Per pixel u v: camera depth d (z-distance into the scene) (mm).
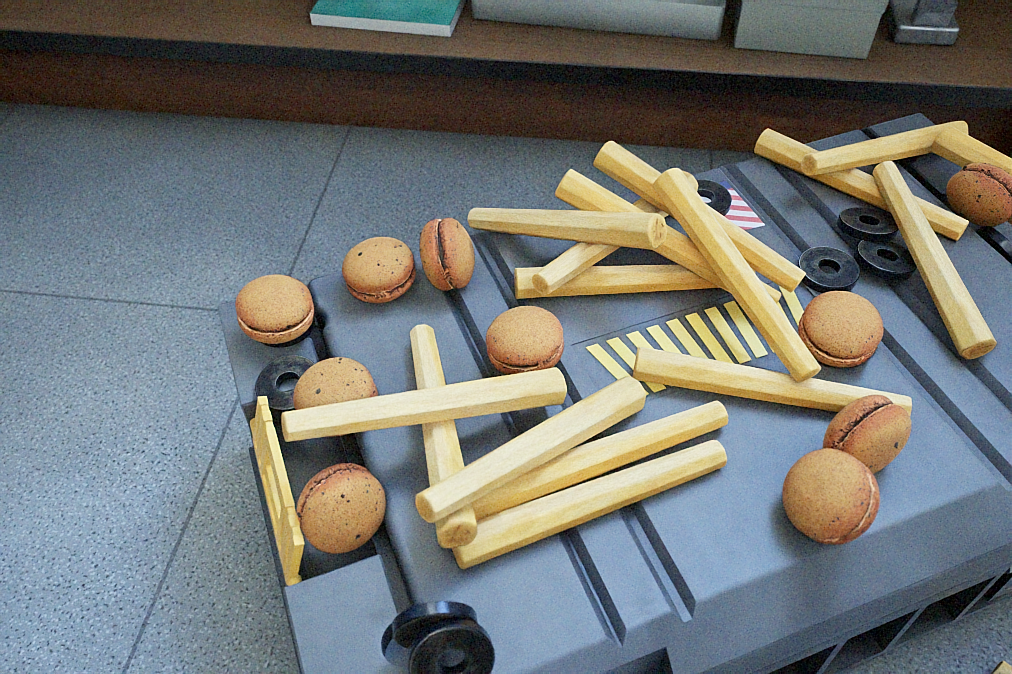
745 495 446
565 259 514
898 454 460
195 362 744
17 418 708
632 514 445
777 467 456
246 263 824
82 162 931
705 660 411
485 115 932
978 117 856
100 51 846
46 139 960
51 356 751
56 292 803
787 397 473
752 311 481
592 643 396
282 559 447
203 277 812
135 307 788
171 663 574
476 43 814
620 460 447
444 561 424
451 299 548
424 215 865
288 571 436
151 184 905
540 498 432
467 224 855
